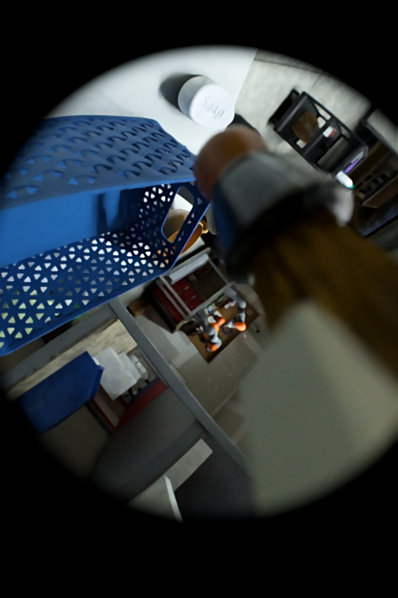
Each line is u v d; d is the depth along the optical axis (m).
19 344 0.212
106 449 0.860
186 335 4.179
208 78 0.213
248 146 0.057
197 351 4.130
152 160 0.179
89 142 0.153
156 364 0.527
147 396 1.633
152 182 0.159
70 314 0.258
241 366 4.278
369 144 6.793
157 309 4.125
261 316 4.834
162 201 0.304
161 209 0.313
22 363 0.435
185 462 0.539
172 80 0.199
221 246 0.053
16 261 0.246
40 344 1.092
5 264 0.235
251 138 0.059
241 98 1.417
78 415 0.940
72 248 0.320
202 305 3.337
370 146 7.347
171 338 4.073
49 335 1.253
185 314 3.672
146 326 4.017
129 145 0.175
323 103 2.205
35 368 0.442
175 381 0.526
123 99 0.185
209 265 4.390
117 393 0.724
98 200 0.272
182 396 0.517
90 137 0.157
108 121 0.185
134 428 0.891
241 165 0.051
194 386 3.879
